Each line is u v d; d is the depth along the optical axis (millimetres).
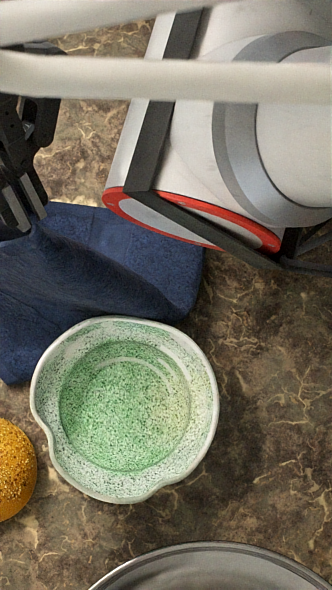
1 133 782
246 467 983
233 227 826
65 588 971
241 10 814
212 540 962
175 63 292
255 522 977
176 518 978
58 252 848
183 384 963
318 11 831
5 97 763
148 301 928
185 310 964
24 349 985
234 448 985
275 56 770
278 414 989
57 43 1030
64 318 971
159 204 814
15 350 986
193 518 978
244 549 961
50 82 291
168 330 939
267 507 979
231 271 1004
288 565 960
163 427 973
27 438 972
